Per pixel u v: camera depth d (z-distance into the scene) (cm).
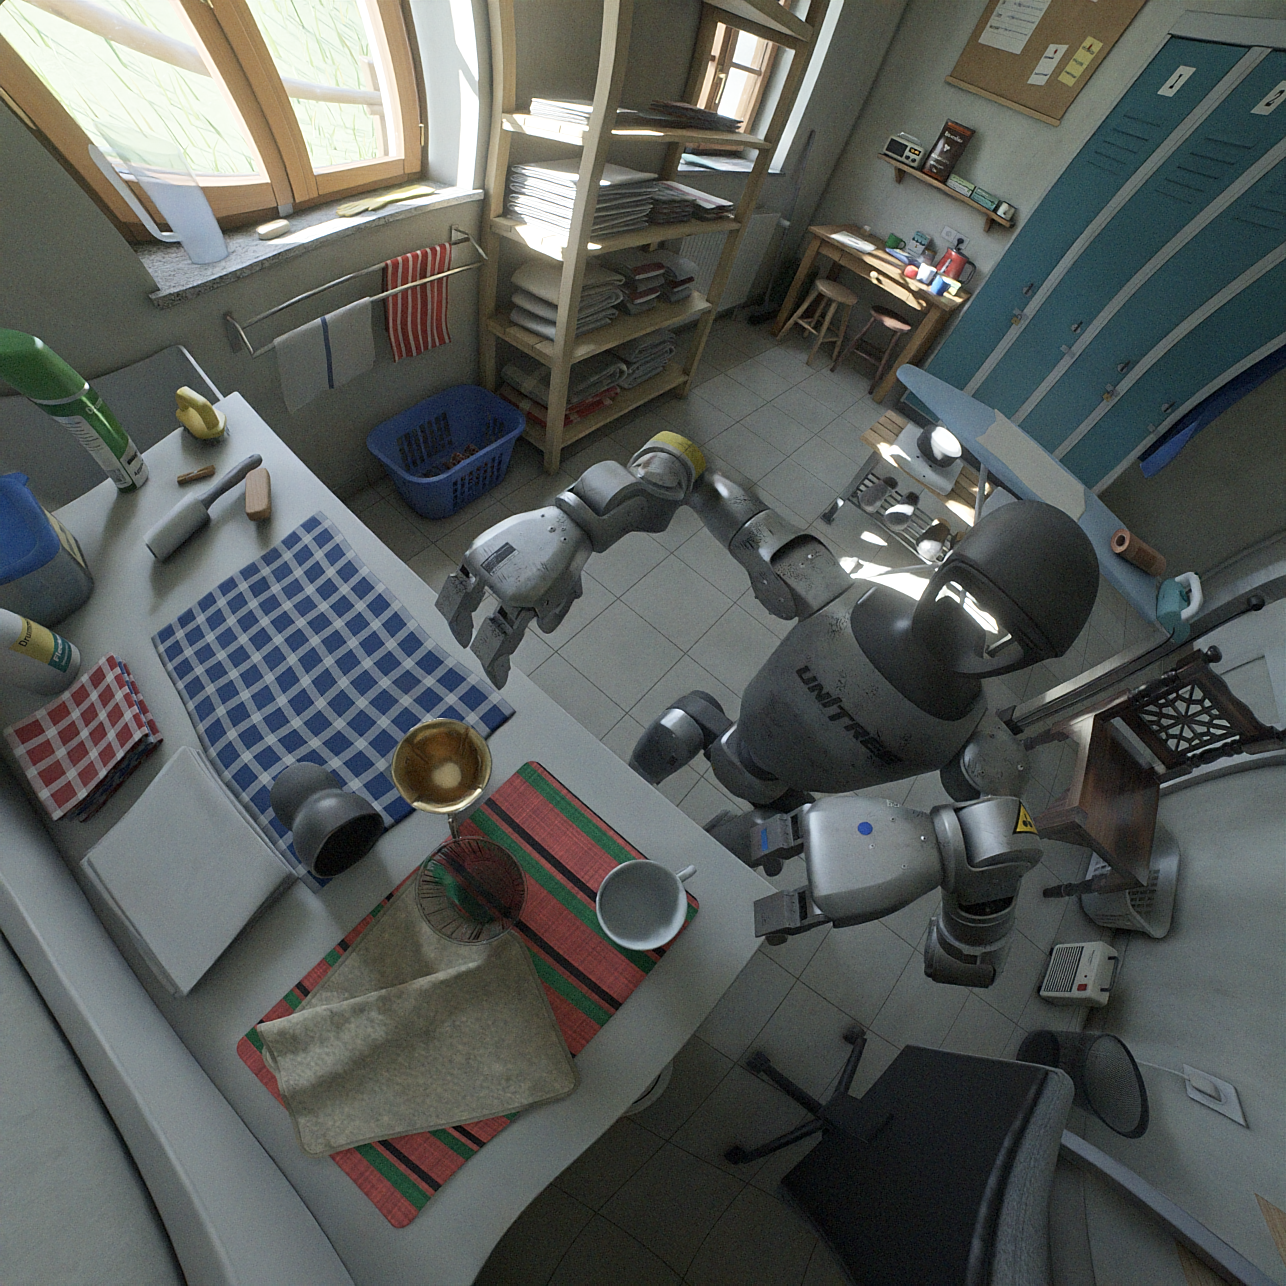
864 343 307.6
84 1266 24.5
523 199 117.0
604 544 41.1
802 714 53.4
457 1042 41.9
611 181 109.1
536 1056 42.9
